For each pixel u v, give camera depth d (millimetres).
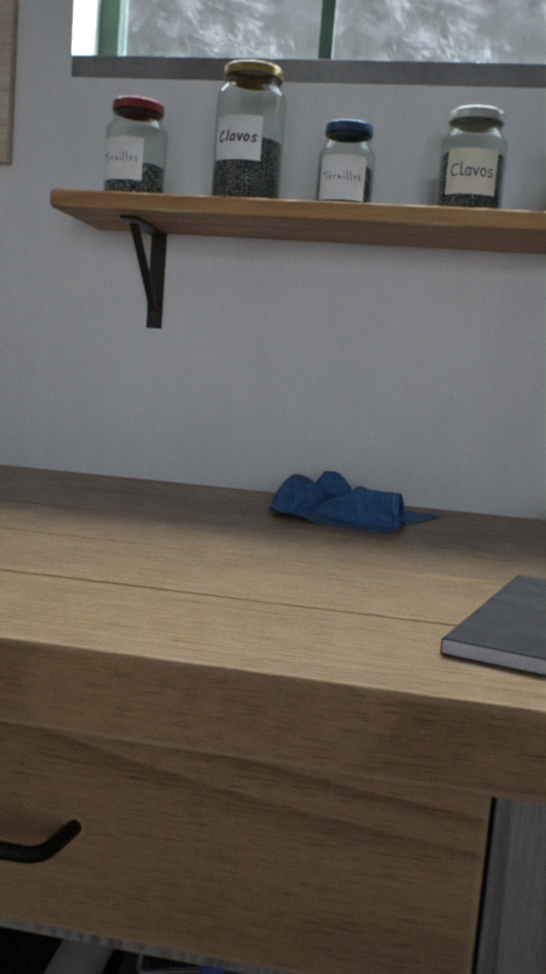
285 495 1009
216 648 494
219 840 504
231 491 1168
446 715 445
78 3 1190
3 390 1257
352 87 1128
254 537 845
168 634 513
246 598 612
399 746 451
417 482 1169
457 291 1133
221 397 1203
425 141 1120
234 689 463
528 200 1106
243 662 473
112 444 1237
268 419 1194
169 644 494
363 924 494
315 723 457
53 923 529
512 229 965
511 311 1124
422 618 595
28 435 1258
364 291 1153
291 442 1192
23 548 714
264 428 1197
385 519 966
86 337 1227
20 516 857
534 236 992
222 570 692
